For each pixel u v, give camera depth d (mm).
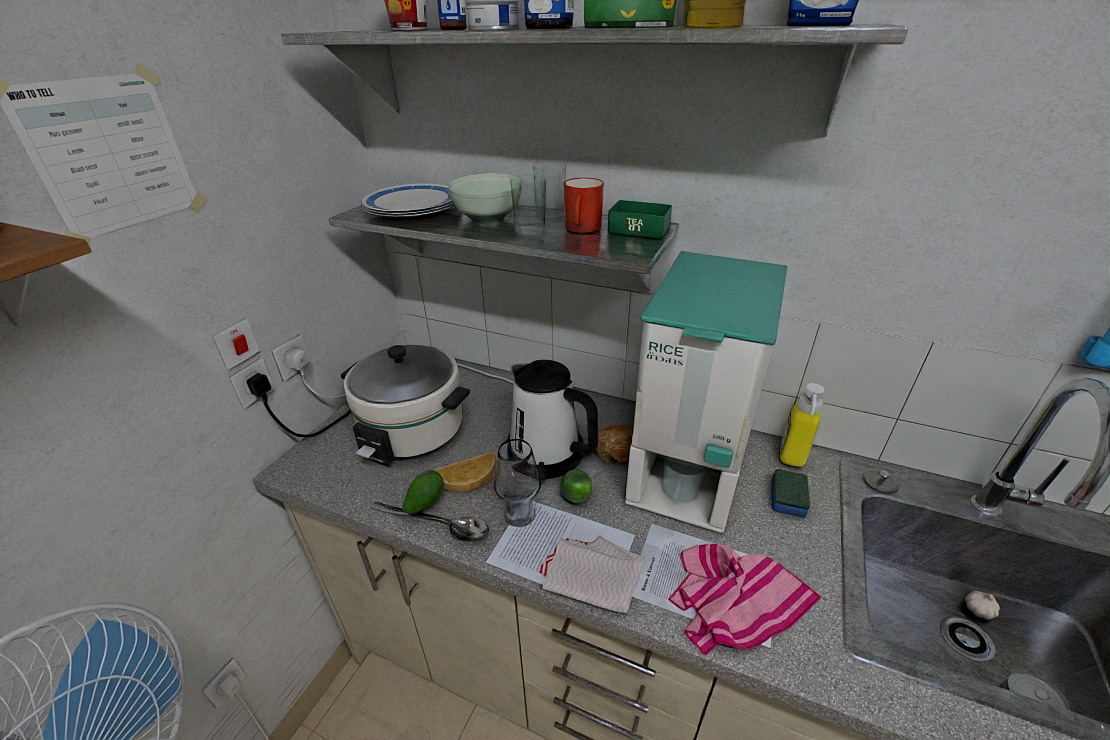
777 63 865
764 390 1189
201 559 1109
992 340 952
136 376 911
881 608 1055
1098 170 775
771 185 966
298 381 1249
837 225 956
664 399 892
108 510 915
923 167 859
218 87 932
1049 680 934
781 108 896
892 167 876
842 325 1047
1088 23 702
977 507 1040
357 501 1092
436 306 1465
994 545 1030
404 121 1204
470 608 1138
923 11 762
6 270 575
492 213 1042
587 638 1004
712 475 1121
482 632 1178
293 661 1446
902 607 1056
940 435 1079
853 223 944
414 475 1152
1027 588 1044
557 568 931
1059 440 991
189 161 914
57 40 719
